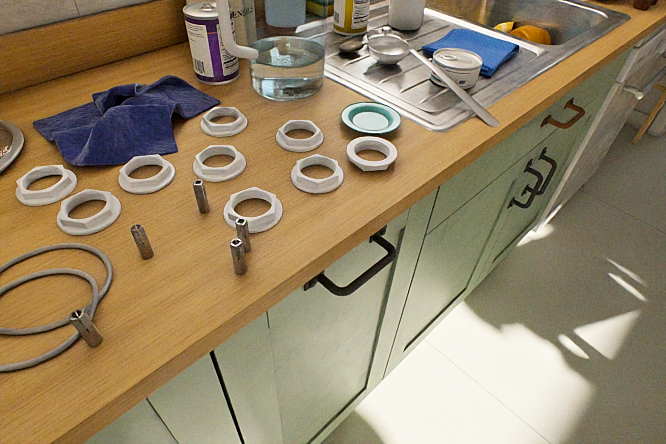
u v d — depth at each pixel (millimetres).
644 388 1281
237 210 481
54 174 512
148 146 554
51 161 532
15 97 643
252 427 623
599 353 1362
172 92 650
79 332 338
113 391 328
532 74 762
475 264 1179
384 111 632
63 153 524
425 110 667
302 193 506
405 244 661
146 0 735
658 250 1708
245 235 419
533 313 1466
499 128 630
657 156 2205
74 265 415
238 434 638
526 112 670
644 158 2185
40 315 373
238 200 484
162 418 429
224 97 664
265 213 458
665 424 1203
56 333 361
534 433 1176
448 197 685
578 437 1171
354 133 604
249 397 555
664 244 1734
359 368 900
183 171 527
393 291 749
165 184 503
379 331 835
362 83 711
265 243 446
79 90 665
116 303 386
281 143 571
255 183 516
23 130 579
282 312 490
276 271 420
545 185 1020
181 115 601
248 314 399
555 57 825
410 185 525
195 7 650
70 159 523
